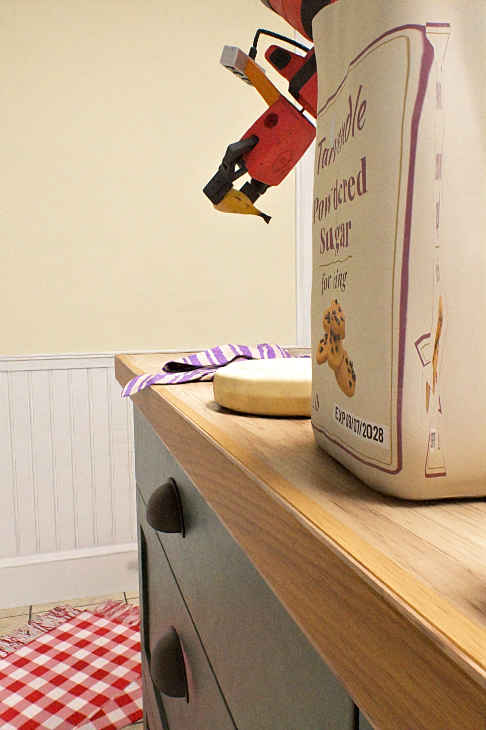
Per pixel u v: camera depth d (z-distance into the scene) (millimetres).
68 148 1897
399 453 191
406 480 191
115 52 1913
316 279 262
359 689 150
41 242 1898
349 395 220
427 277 184
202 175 2027
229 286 2087
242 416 366
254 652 328
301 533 184
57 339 1937
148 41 1939
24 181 1868
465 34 181
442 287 184
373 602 141
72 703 1450
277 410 354
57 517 1982
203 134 2016
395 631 132
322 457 261
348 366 220
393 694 134
